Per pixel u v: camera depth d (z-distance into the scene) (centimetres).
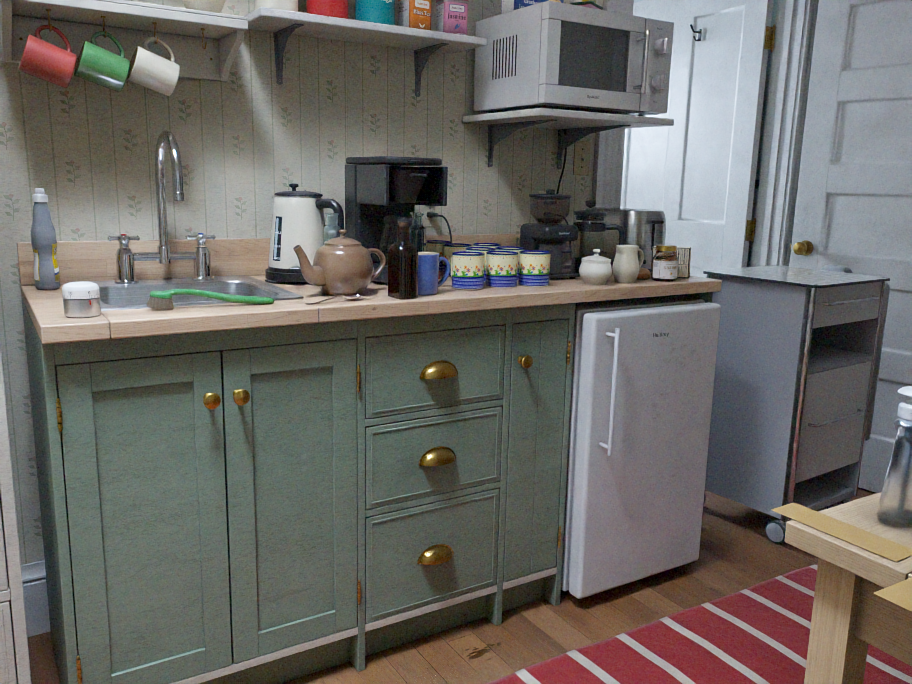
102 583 153.8
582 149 268.0
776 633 209.6
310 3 199.2
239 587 169.1
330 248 176.9
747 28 332.2
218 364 157.9
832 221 309.2
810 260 316.4
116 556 155.0
